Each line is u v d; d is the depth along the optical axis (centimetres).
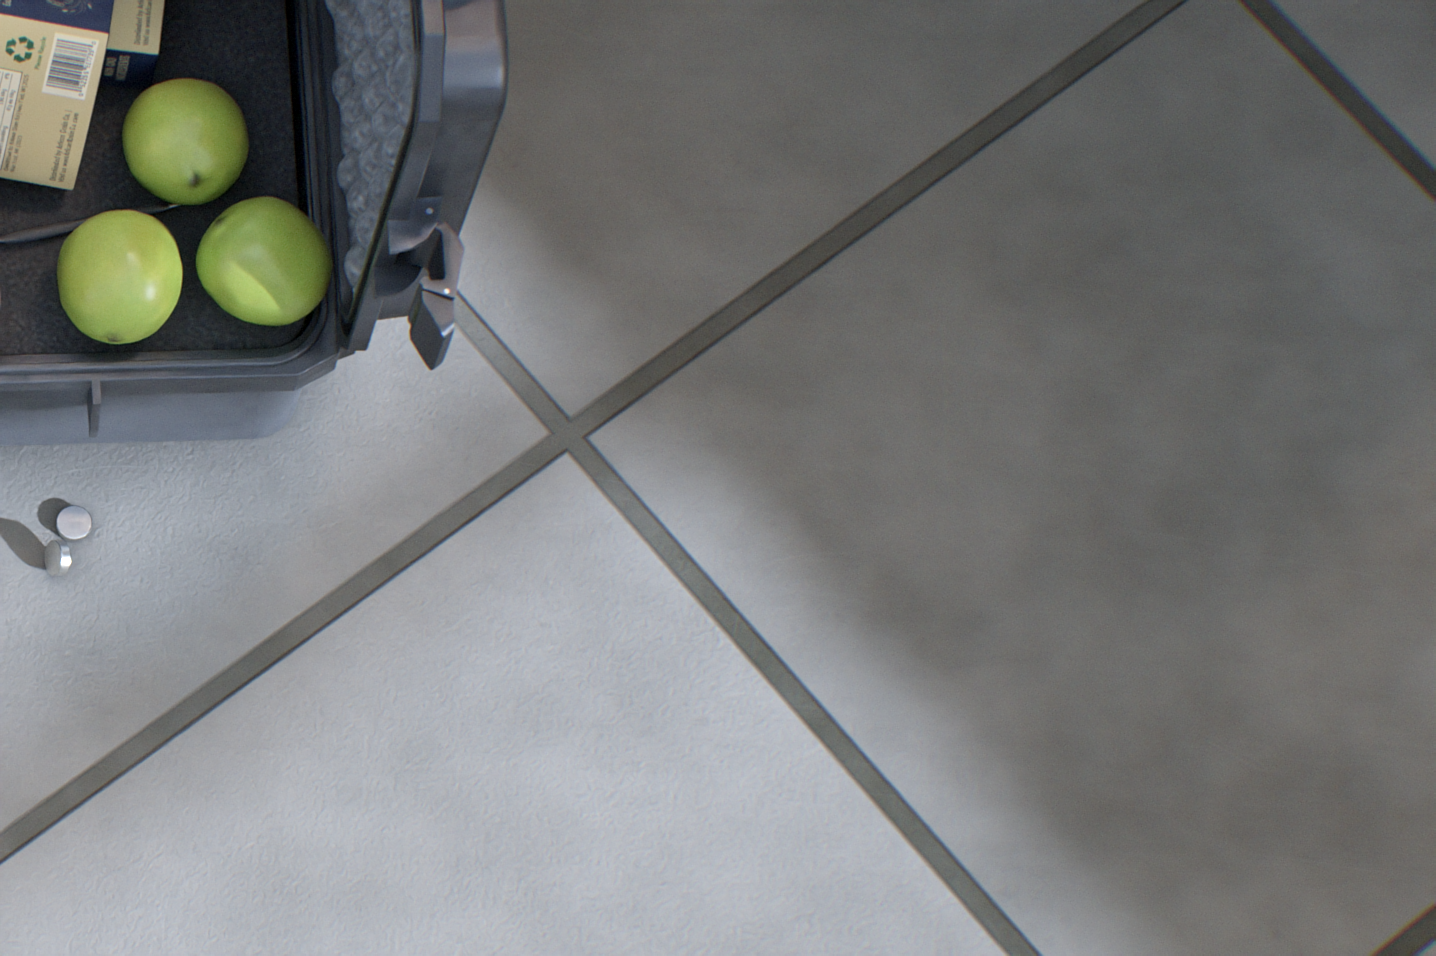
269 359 227.4
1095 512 239.7
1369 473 240.8
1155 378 242.7
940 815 233.0
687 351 242.8
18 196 232.3
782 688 235.5
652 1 250.9
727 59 249.6
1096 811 233.3
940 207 246.4
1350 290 244.9
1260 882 232.0
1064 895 231.5
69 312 226.0
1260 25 251.0
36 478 239.3
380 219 211.9
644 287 244.2
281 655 235.7
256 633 236.2
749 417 241.4
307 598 237.0
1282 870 232.2
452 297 208.7
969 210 246.3
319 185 231.2
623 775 233.6
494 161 246.9
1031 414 241.8
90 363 227.1
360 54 221.1
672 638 236.5
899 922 230.8
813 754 234.2
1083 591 237.9
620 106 248.4
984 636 236.9
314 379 229.6
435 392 241.6
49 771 233.1
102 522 238.4
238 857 231.5
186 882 230.9
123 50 230.5
